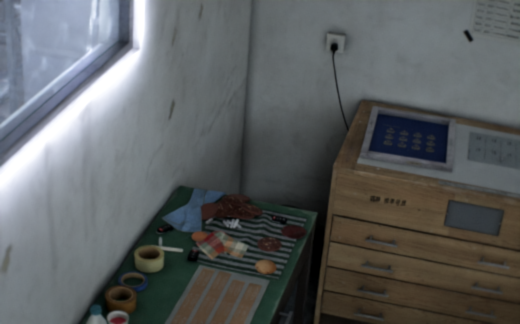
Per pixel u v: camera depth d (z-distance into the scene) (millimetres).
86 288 2902
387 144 3962
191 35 3488
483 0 4000
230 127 4372
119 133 2942
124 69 2873
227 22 3955
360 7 4183
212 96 3954
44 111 2443
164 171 3491
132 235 3260
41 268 2526
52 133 2438
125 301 2914
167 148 3473
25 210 2359
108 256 3054
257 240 3364
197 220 3456
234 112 4392
